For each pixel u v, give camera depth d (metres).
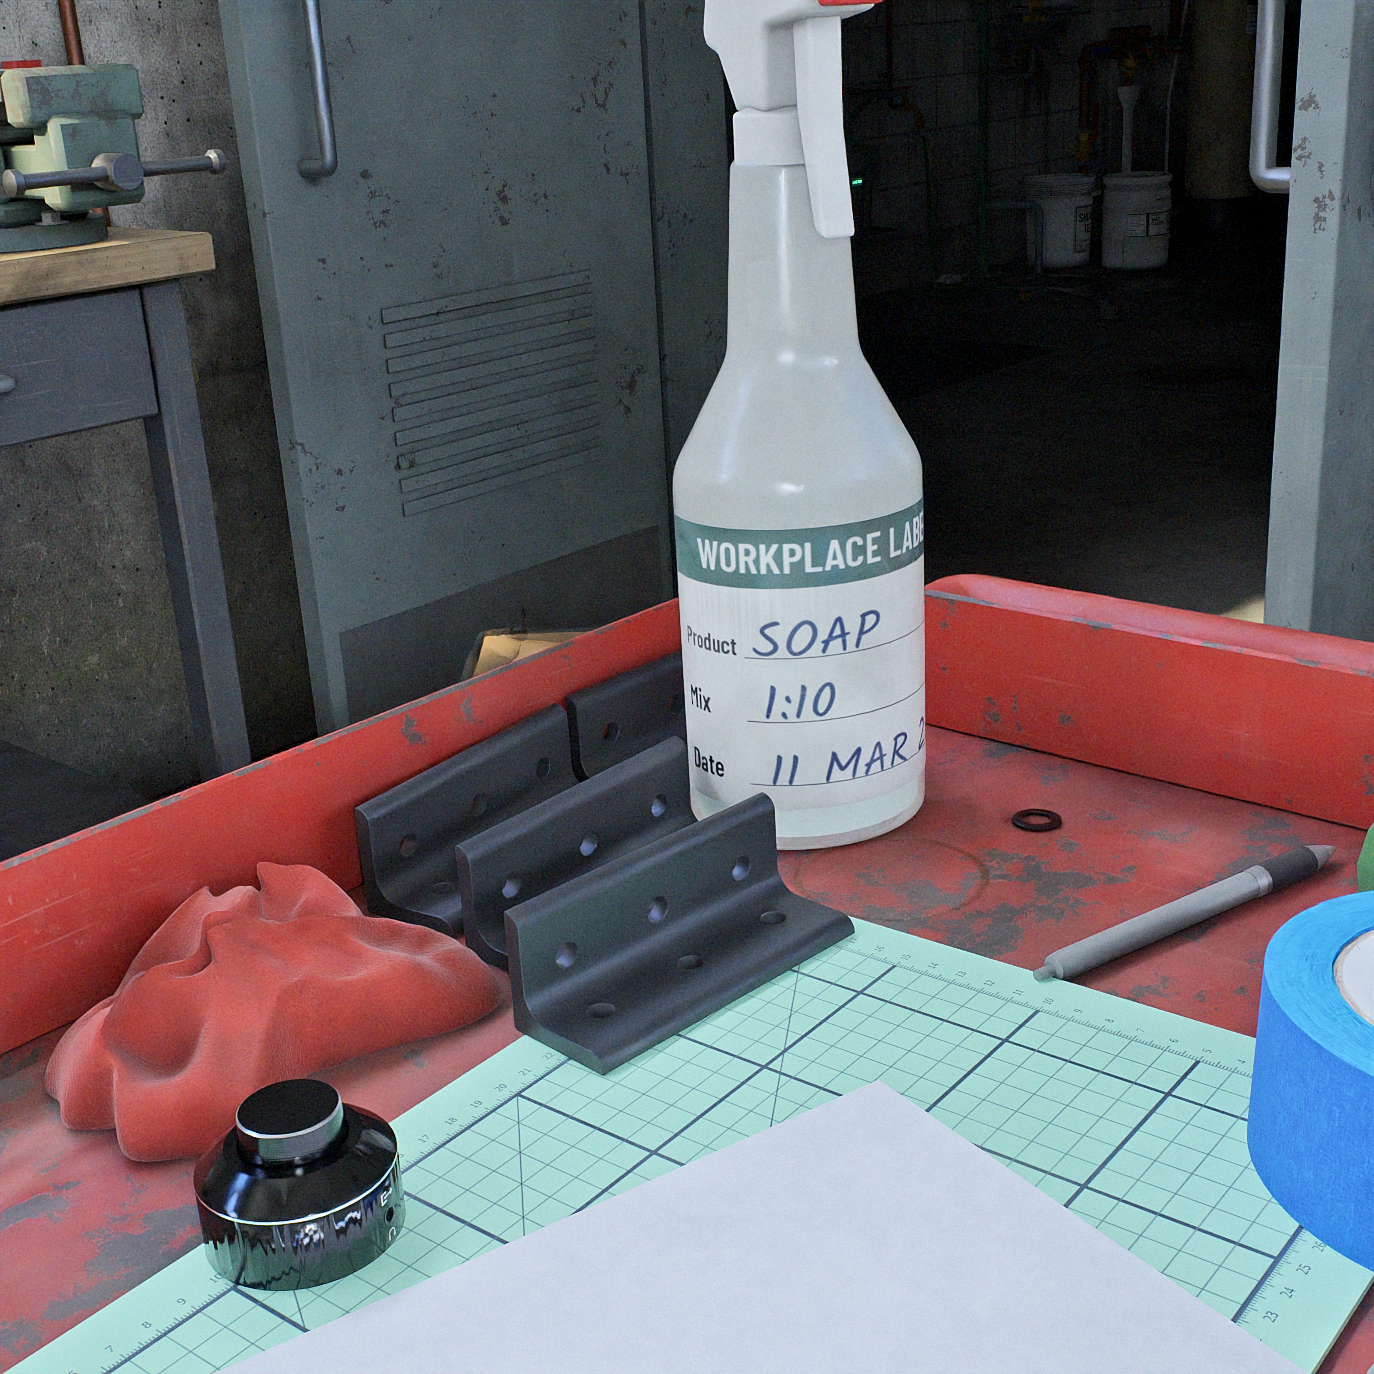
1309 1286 0.418
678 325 3.093
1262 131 1.532
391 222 2.521
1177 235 8.563
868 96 6.460
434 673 2.742
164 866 0.581
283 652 2.902
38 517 2.536
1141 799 0.682
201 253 1.833
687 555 0.633
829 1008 0.545
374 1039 0.537
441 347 2.632
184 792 0.583
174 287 1.849
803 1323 0.414
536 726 0.683
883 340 6.263
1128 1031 0.524
